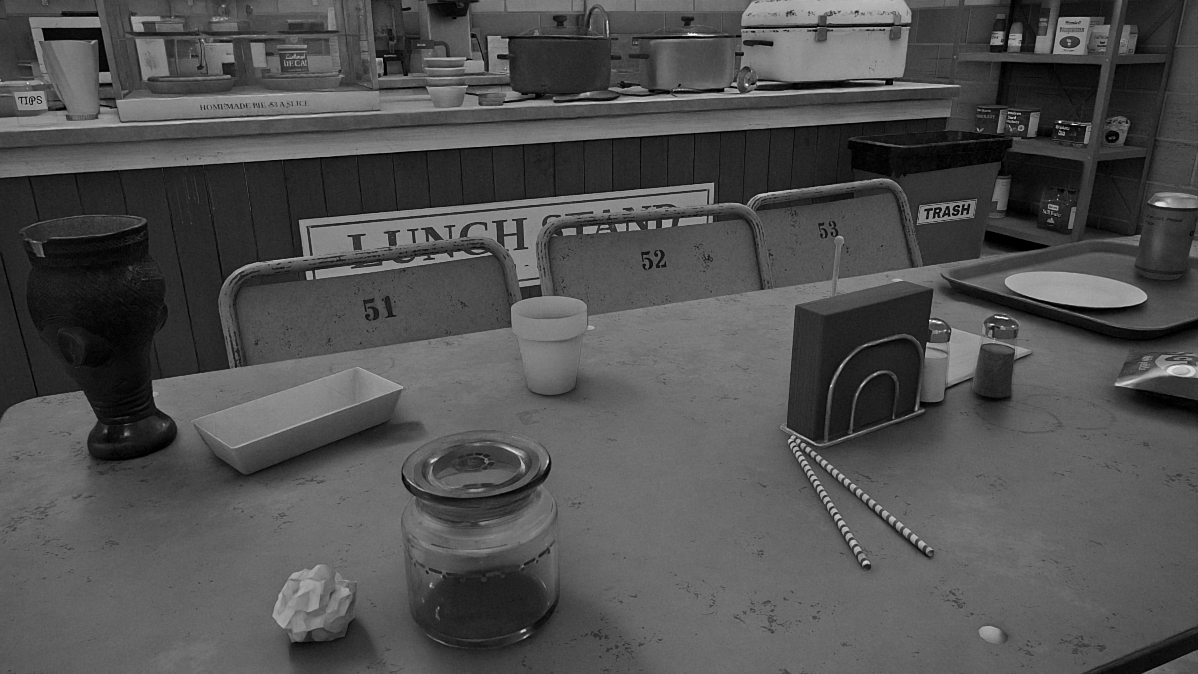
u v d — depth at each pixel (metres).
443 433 0.819
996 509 0.677
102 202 2.109
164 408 0.883
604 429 0.823
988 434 0.802
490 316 1.364
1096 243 1.425
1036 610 0.559
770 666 0.513
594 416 0.851
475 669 0.514
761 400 0.882
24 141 1.978
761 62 3.015
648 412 0.858
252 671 0.515
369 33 2.253
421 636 0.543
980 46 4.775
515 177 2.514
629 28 5.094
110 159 2.077
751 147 2.804
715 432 0.813
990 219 4.519
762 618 0.555
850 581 0.591
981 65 4.788
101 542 0.649
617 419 0.843
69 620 0.562
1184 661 1.558
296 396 0.840
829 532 0.649
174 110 2.129
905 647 0.527
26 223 2.059
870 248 1.815
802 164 2.906
